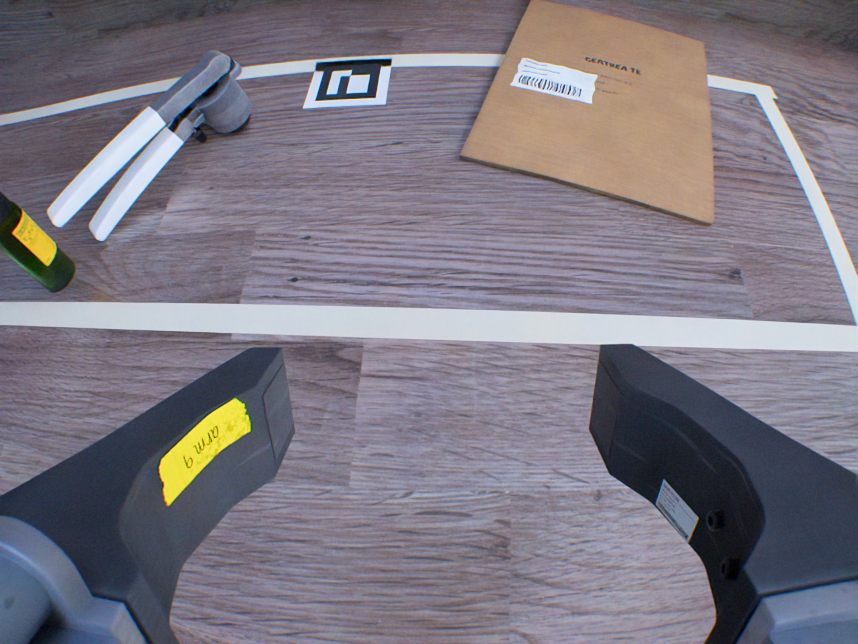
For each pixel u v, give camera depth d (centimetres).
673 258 34.4
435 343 32.0
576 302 33.0
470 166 38.8
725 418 8.8
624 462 10.8
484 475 28.2
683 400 9.5
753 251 34.6
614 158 38.4
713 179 37.4
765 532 6.0
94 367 32.0
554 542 26.3
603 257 34.6
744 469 7.4
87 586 5.2
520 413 29.7
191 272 35.2
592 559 25.7
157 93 46.3
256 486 10.9
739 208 36.6
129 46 52.4
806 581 5.0
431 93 43.2
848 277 33.4
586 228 35.7
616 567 25.4
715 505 8.2
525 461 28.4
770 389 29.6
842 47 49.7
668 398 9.6
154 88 46.9
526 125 40.3
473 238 35.6
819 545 5.5
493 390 30.5
